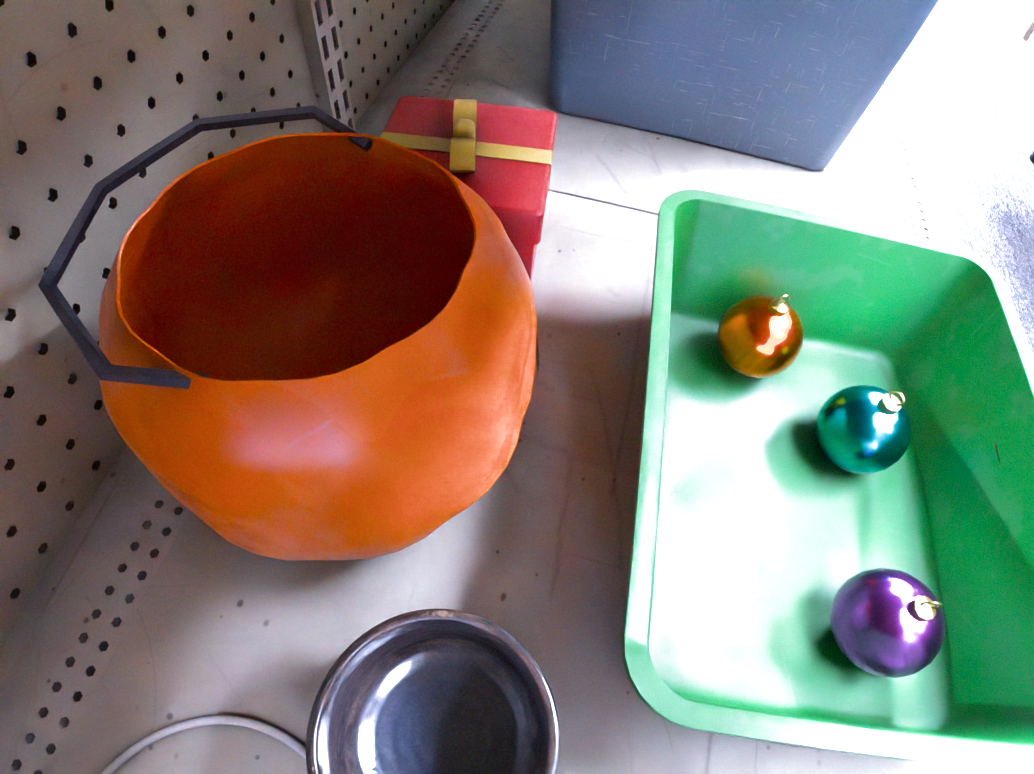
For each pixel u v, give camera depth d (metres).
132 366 0.172
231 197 0.274
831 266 0.342
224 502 0.194
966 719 0.249
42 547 0.279
